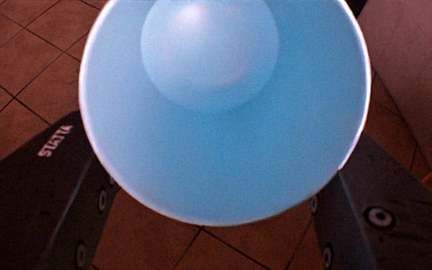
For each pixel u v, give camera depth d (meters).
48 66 1.611
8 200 0.074
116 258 1.205
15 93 1.510
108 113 0.102
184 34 0.176
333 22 0.092
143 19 0.155
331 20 0.092
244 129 0.152
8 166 0.085
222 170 0.124
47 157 0.089
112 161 0.092
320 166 0.099
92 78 0.088
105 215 0.105
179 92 0.181
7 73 1.564
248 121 0.157
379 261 0.065
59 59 1.638
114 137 0.100
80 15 1.811
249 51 0.180
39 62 1.617
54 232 0.068
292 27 0.139
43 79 1.567
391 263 0.065
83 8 1.842
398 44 1.627
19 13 1.788
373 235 0.072
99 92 0.096
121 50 0.123
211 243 1.275
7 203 0.073
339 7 0.080
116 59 0.116
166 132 0.140
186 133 0.149
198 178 0.118
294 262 1.267
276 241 1.304
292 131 0.126
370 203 0.081
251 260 1.259
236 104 0.179
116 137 0.102
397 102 1.724
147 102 0.148
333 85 0.107
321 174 0.096
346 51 0.092
